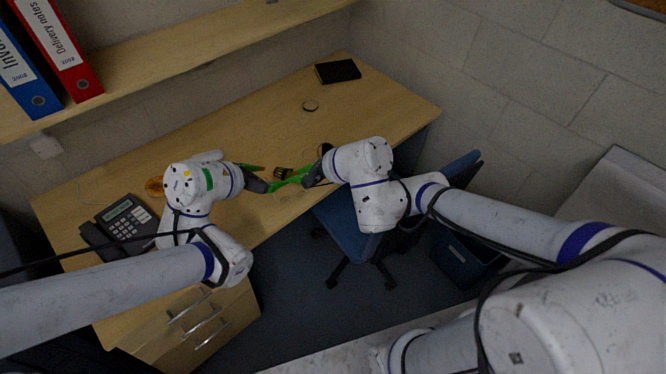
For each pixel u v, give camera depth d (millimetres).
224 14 1211
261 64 1521
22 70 776
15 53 750
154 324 1043
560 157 1317
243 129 1426
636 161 1121
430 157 1836
